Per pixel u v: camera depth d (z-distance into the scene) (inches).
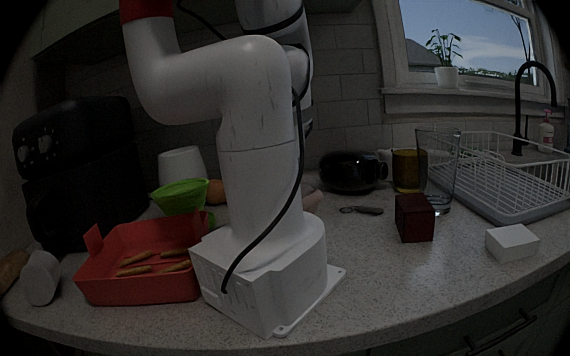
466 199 19.22
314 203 16.95
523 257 10.92
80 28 14.99
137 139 30.51
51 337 9.50
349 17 27.39
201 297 12.65
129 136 23.69
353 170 21.93
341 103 30.80
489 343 10.73
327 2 23.31
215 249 11.09
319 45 28.46
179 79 9.20
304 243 10.83
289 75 9.70
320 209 21.51
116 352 9.60
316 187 26.63
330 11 26.48
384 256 14.27
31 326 9.31
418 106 31.16
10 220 17.20
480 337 12.80
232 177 10.06
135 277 11.04
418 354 12.41
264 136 9.41
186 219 18.15
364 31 28.02
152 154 31.27
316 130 31.68
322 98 30.52
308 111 14.61
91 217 17.34
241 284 9.30
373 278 12.66
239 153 9.58
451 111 31.48
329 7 25.00
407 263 13.28
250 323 10.05
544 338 15.52
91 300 11.28
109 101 19.65
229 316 11.10
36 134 14.17
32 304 10.83
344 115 31.27
